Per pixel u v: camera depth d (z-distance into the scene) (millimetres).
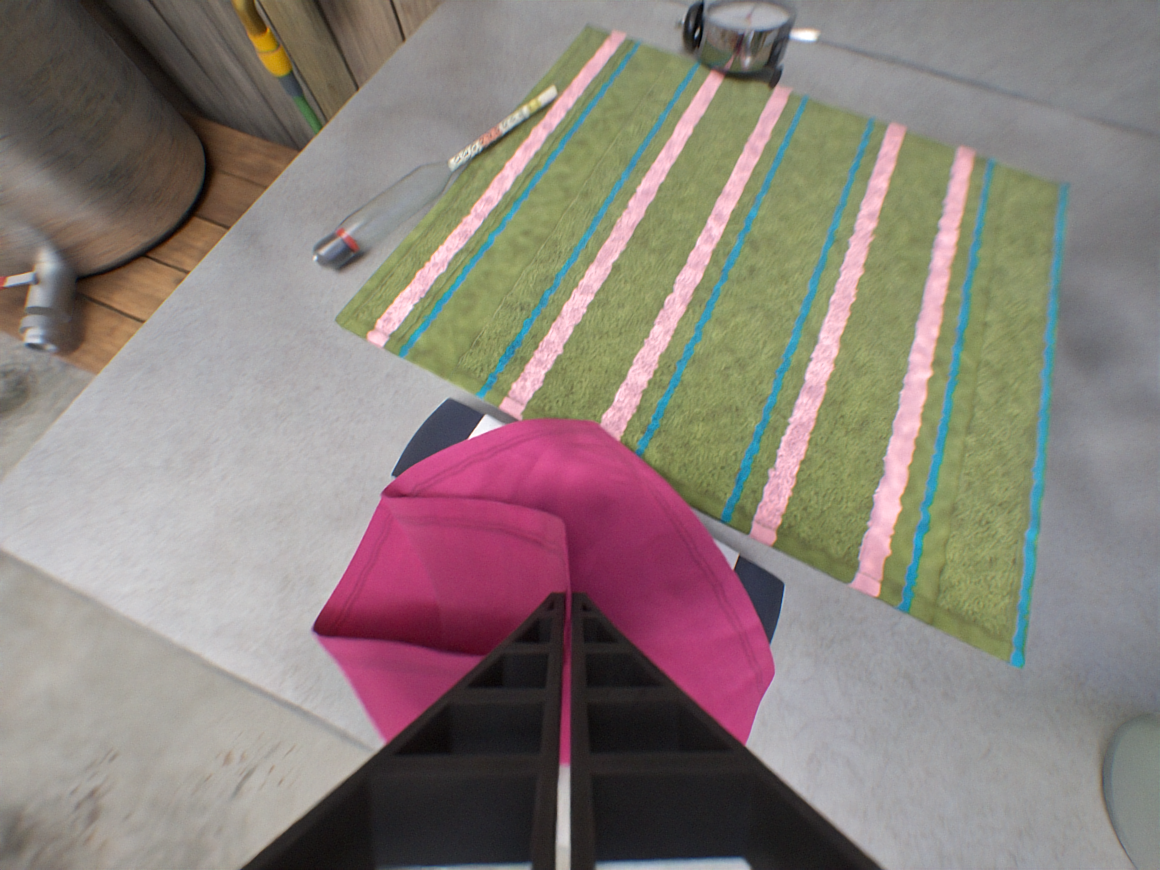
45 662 900
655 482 174
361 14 504
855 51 336
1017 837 164
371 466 209
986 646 184
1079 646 189
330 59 579
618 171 276
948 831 164
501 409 219
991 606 190
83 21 539
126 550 192
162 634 181
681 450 212
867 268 254
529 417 216
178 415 216
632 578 152
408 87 307
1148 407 232
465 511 149
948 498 206
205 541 195
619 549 155
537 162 277
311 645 181
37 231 560
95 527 195
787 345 234
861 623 190
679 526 161
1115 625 192
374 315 234
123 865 788
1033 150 301
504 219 259
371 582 189
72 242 591
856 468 210
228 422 215
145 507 199
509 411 216
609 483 167
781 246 258
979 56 310
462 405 182
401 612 186
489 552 148
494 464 164
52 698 877
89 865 786
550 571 121
